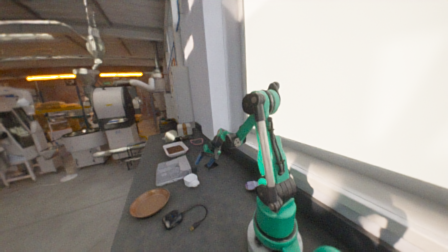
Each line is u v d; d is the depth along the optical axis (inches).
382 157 13.49
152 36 164.60
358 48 13.77
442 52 8.88
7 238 43.37
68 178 86.44
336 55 15.78
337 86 16.32
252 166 26.38
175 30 71.23
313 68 18.58
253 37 28.53
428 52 9.56
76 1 99.79
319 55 17.54
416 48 10.12
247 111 10.74
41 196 69.11
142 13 129.03
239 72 33.54
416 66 10.35
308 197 15.96
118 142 108.44
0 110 73.55
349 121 15.80
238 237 14.68
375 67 12.85
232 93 33.62
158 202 20.27
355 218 12.24
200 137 53.28
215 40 28.98
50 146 101.04
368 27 12.66
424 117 10.44
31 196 68.84
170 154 35.36
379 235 10.62
